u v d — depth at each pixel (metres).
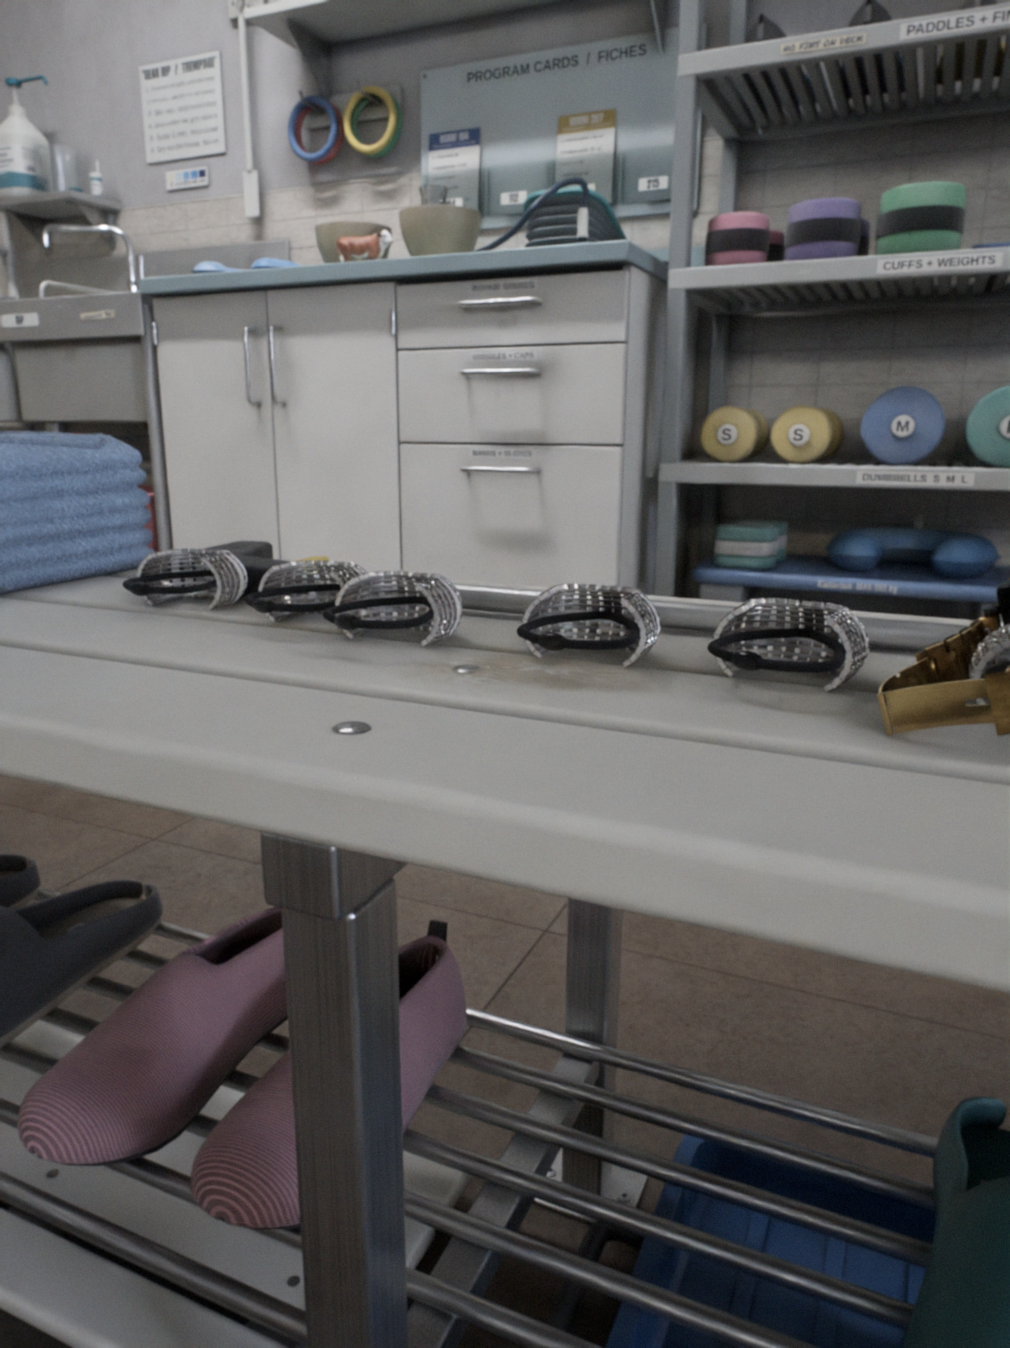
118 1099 0.537
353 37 2.457
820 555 2.199
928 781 0.292
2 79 2.994
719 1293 0.593
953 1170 0.472
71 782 0.347
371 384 2.011
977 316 2.041
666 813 0.267
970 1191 0.431
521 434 1.896
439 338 1.923
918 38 1.577
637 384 1.868
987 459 1.714
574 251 1.741
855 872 0.235
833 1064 0.862
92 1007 0.942
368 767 0.303
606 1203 0.520
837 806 0.273
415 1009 0.597
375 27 2.395
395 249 2.566
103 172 2.913
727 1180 0.536
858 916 0.235
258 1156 0.488
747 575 1.935
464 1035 0.903
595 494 1.860
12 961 0.661
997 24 1.529
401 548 2.080
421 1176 0.686
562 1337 0.443
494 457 1.931
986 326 2.038
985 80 1.798
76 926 0.777
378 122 2.508
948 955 0.228
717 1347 0.558
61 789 1.508
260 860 1.264
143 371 2.344
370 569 2.118
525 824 0.270
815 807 0.272
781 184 2.140
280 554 2.218
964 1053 0.878
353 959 0.330
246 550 0.669
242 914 1.123
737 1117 0.795
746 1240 0.629
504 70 2.326
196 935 0.793
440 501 2.006
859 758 0.321
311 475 2.127
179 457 2.272
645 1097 0.819
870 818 0.264
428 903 1.153
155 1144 0.545
